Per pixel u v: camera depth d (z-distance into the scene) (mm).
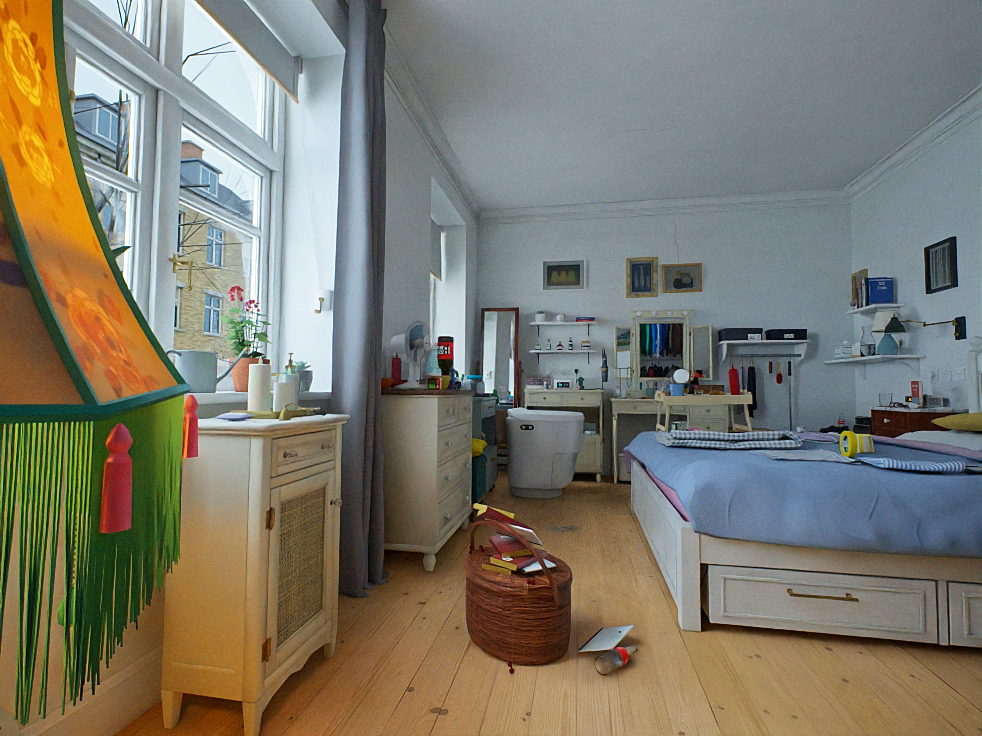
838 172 4076
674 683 1388
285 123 2289
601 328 4814
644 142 3606
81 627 264
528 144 3650
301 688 1351
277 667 1235
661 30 2479
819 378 4426
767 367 4513
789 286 4511
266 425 1157
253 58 1935
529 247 4989
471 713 1253
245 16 1896
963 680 1414
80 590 265
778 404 4480
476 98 3075
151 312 1583
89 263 378
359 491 1974
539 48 2617
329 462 1487
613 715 1250
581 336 4846
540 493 3703
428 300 3456
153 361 425
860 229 4289
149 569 362
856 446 2013
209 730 1184
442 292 4618
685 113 3223
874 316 4002
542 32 2499
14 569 975
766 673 1441
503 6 2331
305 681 1383
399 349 2402
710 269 4648
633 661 1498
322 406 2143
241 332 1745
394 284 2821
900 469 1815
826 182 4274
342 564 1963
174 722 1196
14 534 975
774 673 1441
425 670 1442
